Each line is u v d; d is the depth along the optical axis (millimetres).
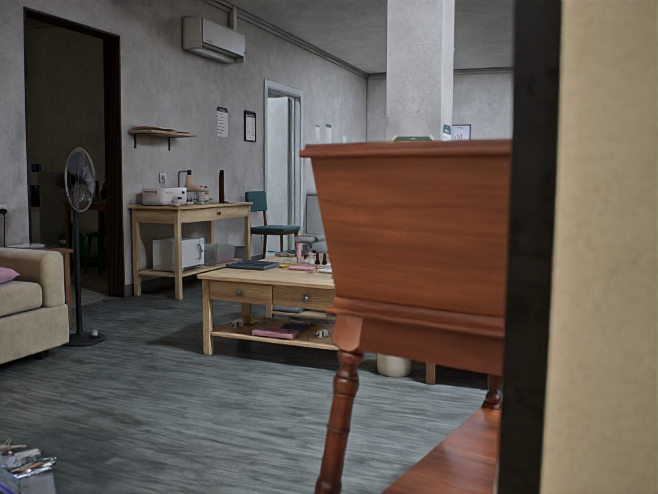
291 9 6375
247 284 3246
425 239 971
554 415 519
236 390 2816
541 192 560
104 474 1980
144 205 5009
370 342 1087
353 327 1106
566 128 494
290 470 2036
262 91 7004
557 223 504
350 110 9691
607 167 485
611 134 482
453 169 896
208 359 3299
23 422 2390
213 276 3292
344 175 1005
